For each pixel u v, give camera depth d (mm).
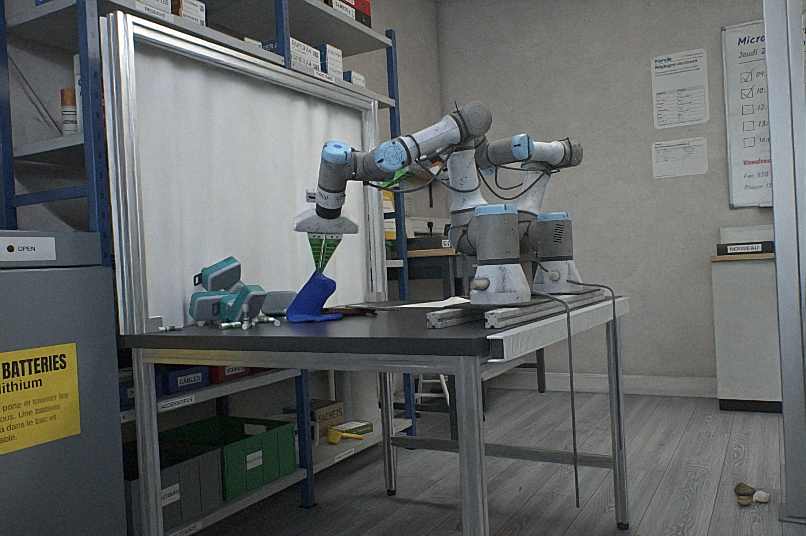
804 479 2025
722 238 3739
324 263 1621
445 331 1239
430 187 4346
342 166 1437
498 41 4378
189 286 1768
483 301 1395
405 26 4163
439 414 3733
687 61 3839
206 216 1805
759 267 3329
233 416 2489
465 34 4487
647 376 3976
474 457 1124
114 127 1541
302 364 1302
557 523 2113
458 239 1512
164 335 1481
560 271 1735
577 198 4166
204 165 1806
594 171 4111
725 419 3295
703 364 3853
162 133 1695
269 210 2034
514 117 4343
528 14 4276
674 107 3880
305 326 1516
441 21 4567
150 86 1672
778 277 2040
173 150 1713
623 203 4035
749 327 3359
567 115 4179
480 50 4440
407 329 1317
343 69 3530
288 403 3021
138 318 1537
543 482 2507
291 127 2135
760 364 3341
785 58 2012
